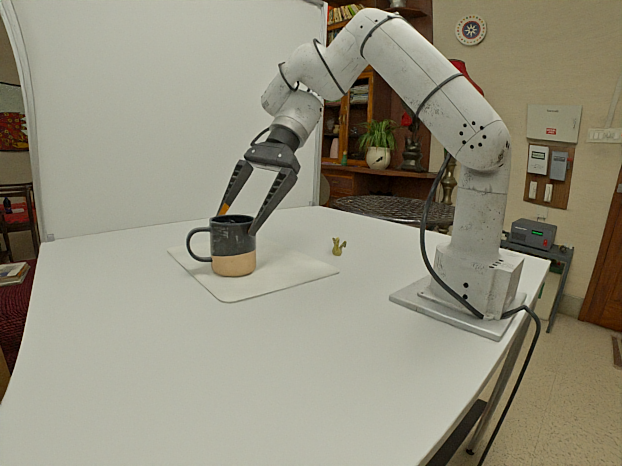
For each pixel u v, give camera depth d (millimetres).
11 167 3727
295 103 592
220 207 595
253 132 1073
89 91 681
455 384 295
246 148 1069
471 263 418
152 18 736
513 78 1894
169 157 894
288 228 934
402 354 355
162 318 404
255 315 437
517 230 1735
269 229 913
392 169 2601
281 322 423
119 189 809
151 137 841
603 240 1579
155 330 373
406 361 341
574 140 1611
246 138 1060
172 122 874
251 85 1023
